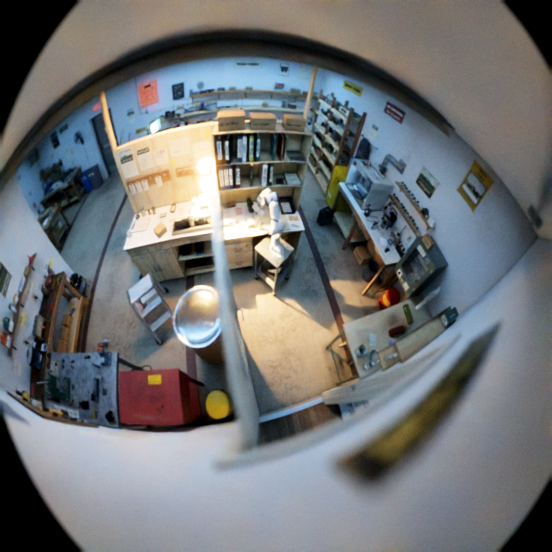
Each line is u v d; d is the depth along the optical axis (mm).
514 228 957
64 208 2938
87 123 2220
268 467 294
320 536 81
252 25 379
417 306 2347
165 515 99
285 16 260
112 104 2442
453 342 585
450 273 2001
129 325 2187
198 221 2180
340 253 3693
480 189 1340
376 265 3355
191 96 3436
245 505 154
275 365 2430
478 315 705
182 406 1240
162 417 1113
